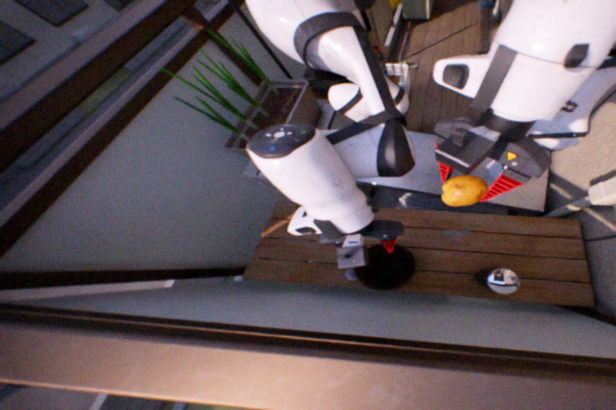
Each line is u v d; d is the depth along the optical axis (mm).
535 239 649
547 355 270
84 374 195
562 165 856
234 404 185
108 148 451
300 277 614
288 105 697
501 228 665
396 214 691
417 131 1791
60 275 400
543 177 893
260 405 184
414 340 288
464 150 180
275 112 685
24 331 211
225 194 706
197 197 625
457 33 2389
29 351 204
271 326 323
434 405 182
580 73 142
